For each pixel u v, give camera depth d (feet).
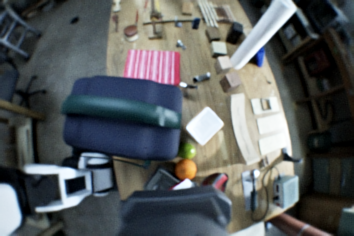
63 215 3.373
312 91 4.321
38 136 3.793
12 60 4.097
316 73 4.118
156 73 1.867
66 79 4.313
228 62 1.825
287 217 1.652
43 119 3.864
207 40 2.106
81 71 4.432
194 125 1.743
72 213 3.459
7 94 2.467
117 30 1.967
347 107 3.705
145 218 0.231
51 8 4.873
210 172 1.733
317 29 3.413
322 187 3.649
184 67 1.966
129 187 1.593
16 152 2.993
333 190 3.072
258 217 1.664
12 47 3.091
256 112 1.945
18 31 4.423
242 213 1.660
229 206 0.414
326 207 2.837
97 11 5.021
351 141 3.461
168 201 0.406
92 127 0.628
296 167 4.616
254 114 1.949
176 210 0.348
